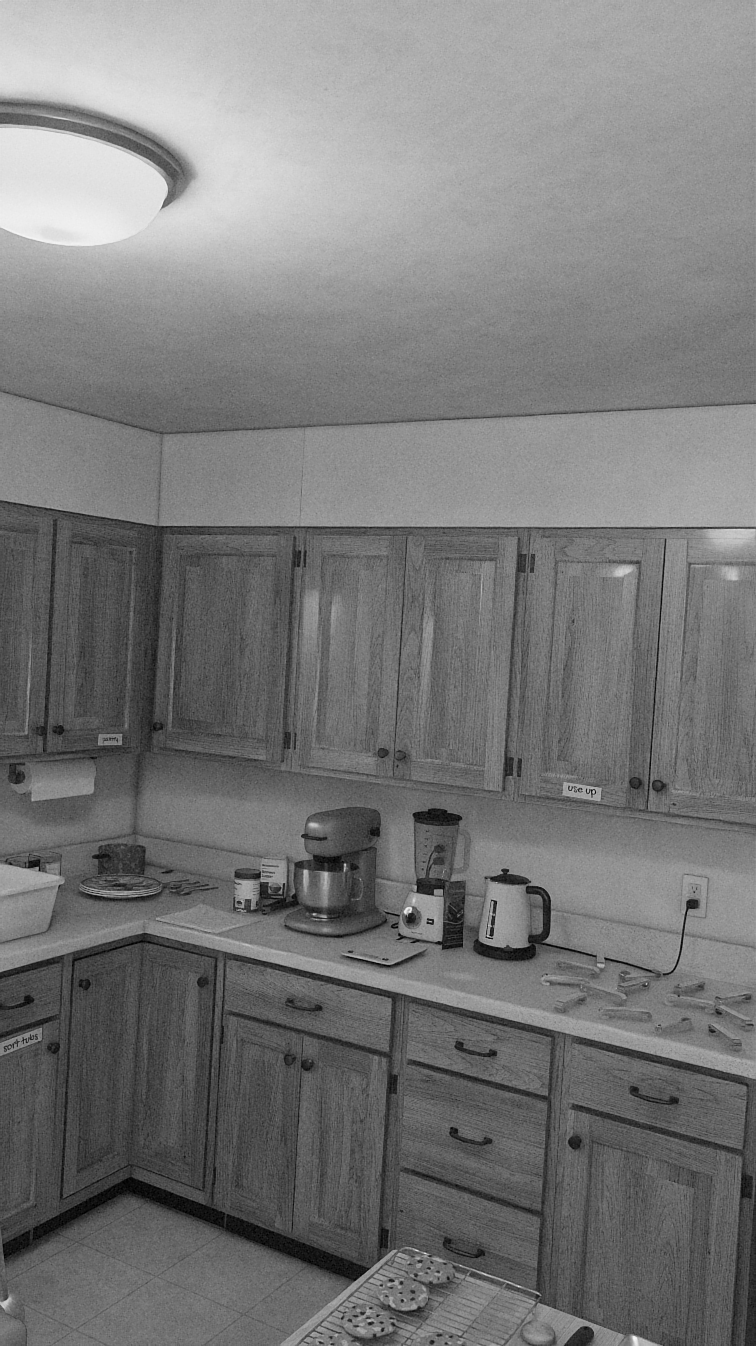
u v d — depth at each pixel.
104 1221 3.564
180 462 3.863
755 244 1.795
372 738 3.500
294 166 1.595
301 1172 3.287
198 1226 3.564
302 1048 3.287
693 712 2.999
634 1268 2.795
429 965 3.237
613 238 1.802
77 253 2.031
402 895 3.796
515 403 3.075
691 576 3.006
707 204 1.647
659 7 1.155
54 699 3.585
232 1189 3.416
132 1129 3.632
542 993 3.040
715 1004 2.969
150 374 2.981
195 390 3.150
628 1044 2.769
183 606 3.868
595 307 2.170
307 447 3.600
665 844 3.371
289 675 3.671
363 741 3.513
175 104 1.428
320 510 3.577
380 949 3.302
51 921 3.476
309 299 2.225
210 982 3.473
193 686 3.847
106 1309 3.115
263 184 1.666
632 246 1.833
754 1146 2.668
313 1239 3.268
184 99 1.413
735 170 1.528
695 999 2.980
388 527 3.482
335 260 1.984
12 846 3.910
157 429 3.822
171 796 4.324
